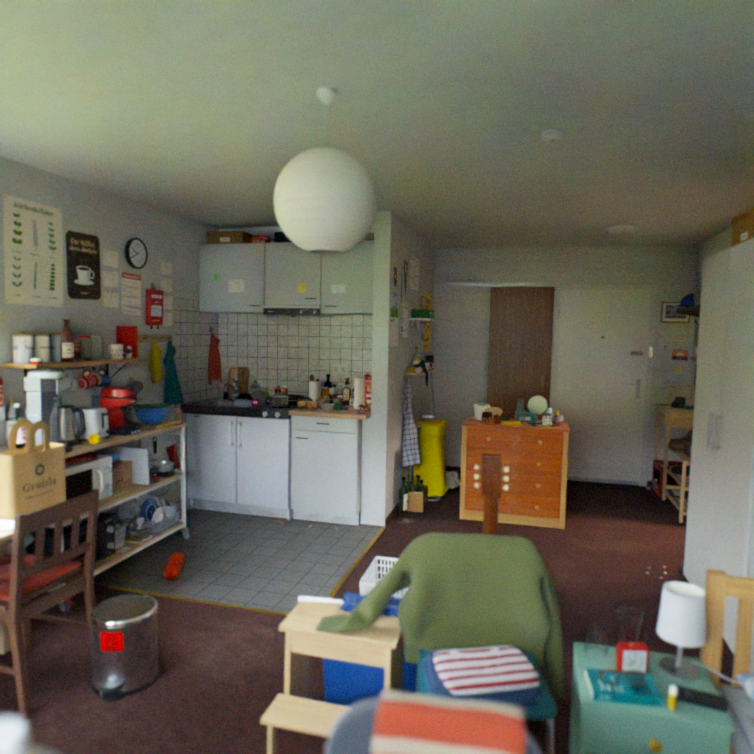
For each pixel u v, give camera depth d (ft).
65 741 7.070
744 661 6.179
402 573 6.907
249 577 11.935
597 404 19.931
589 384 19.951
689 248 18.953
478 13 5.501
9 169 10.578
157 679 8.386
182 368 16.147
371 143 9.411
